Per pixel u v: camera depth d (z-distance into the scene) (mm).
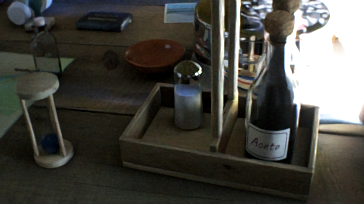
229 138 522
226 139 502
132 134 502
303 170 430
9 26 867
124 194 468
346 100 604
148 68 643
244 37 561
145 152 480
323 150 518
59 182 485
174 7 913
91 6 939
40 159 505
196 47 638
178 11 894
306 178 434
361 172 484
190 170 475
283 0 418
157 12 896
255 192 465
